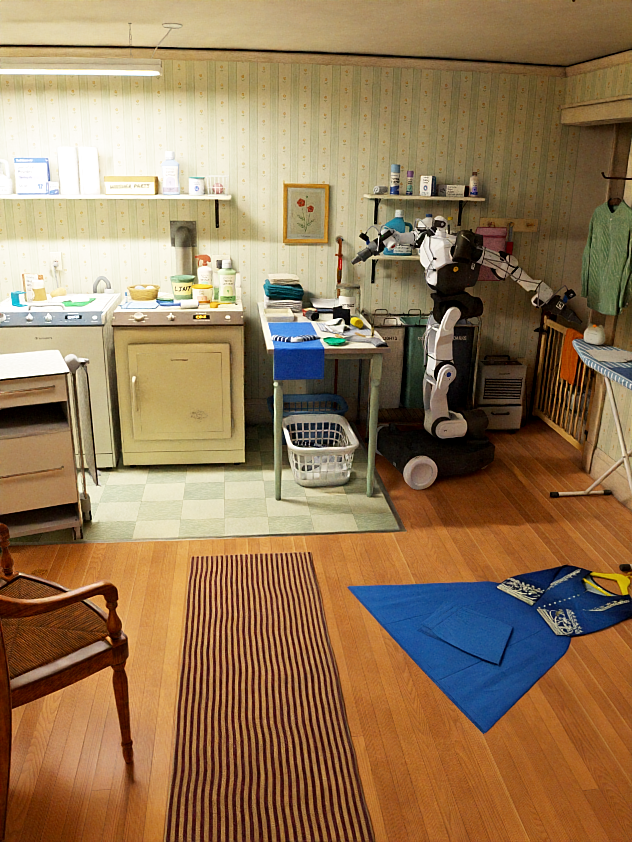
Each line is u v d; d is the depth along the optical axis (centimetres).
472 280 399.8
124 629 283.7
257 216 463.8
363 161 459.6
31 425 328.7
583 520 381.1
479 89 452.2
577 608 302.5
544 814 203.8
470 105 455.1
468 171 469.4
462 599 308.6
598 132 470.1
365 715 241.8
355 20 335.6
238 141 446.5
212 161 448.8
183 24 352.2
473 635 282.7
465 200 454.3
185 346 405.0
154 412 415.9
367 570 330.2
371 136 454.8
